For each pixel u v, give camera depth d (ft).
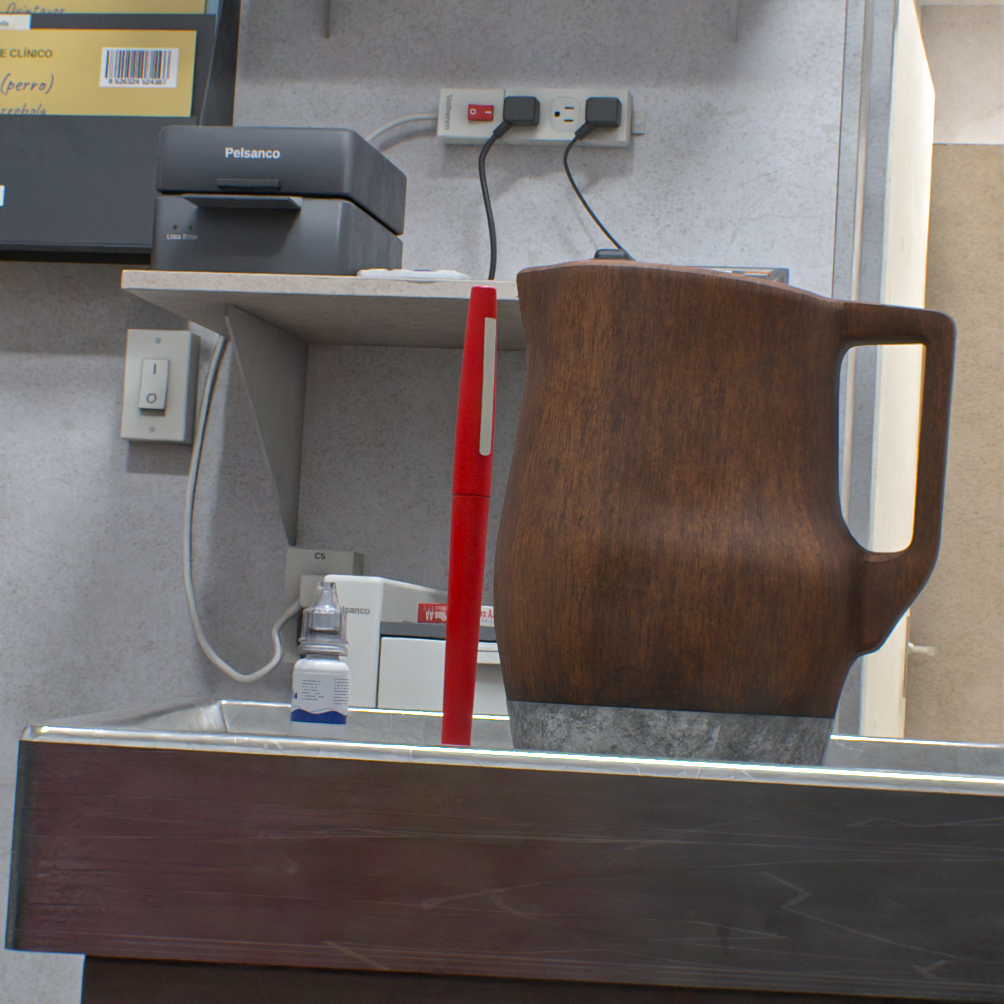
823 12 8.750
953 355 3.035
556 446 2.988
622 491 2.923
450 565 2.408
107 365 9.143
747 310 2.953
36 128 8.872
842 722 8.984
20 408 9.193
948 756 4.010
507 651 3.029
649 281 2.956
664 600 2.886
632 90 8.855
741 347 2.949
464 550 2.399
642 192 8.821
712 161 8.783
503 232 8.904
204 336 9.082
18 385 9.201
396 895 1.924
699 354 2.940
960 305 16.652
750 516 2.919
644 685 2.899
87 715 2.257
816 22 8.751
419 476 8.895
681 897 1.937
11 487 9.177
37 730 1.919
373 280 7.785
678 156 8.807
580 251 8.847
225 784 1.921
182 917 1.913
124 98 8.926
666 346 2.943
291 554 8.818
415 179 8.979
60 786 1.913
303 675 3.739
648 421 2.932
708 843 1.941
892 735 15.249
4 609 9.146
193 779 1.920
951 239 16.695
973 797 1.956
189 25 8.924
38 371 9.191
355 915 1.921
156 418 8.968
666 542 2.894
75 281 9.190
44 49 9.002
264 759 1.924
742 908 1.940
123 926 1.910
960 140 22.530
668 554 2.890
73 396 9.158
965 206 16.694
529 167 8.904
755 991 1.990
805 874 1.944
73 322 9.180
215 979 1.963
